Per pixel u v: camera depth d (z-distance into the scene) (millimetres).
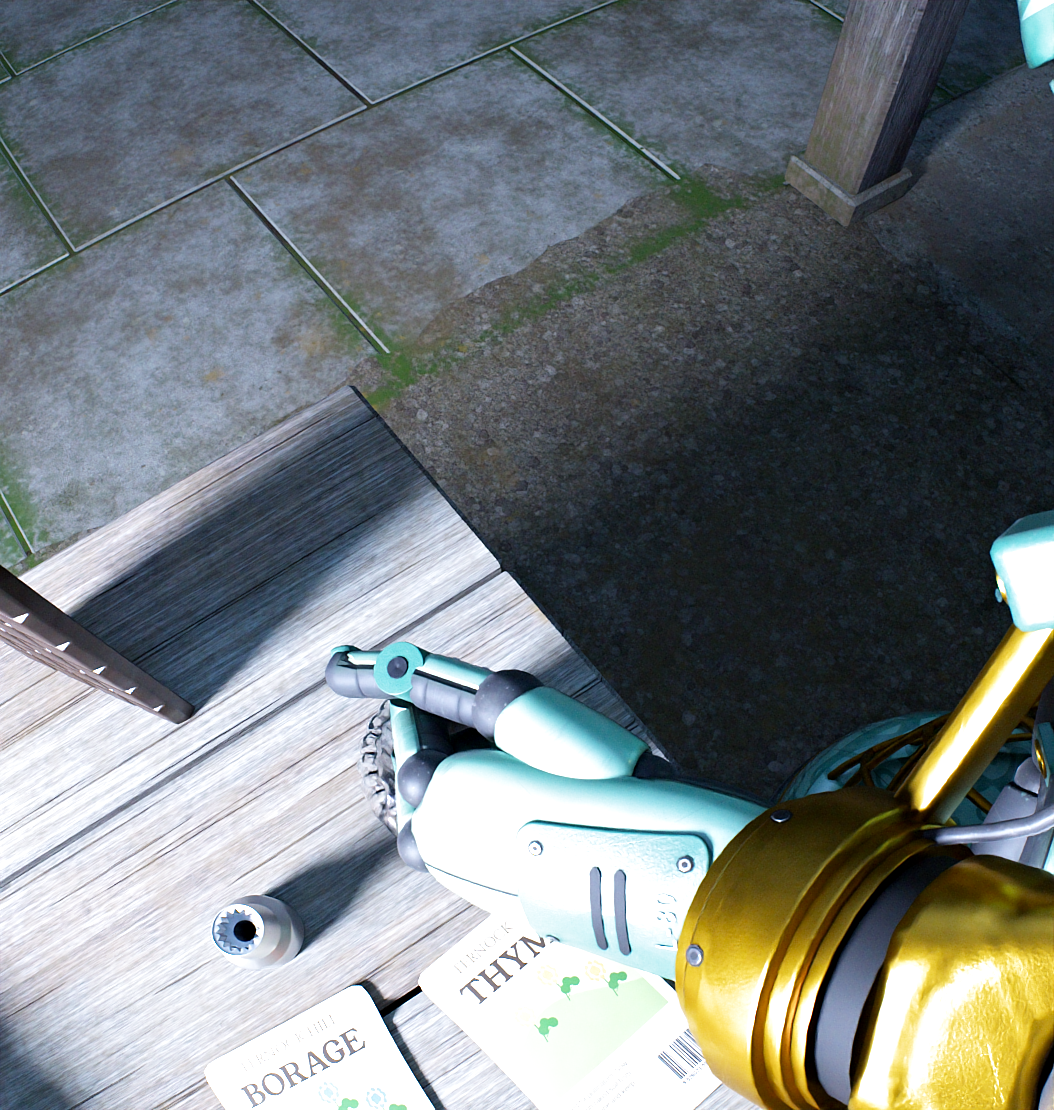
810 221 1554
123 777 405
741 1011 148
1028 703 155
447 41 1779
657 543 1307
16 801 401
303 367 1445
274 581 444
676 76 1718
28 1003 364
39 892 384
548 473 1357
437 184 1605
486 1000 361
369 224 1569
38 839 394
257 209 1597
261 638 432
